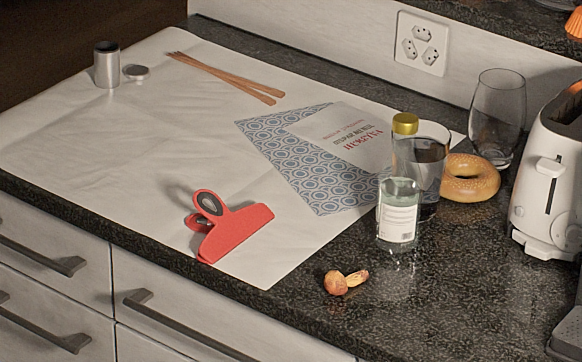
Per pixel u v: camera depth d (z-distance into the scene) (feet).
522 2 6.819
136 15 14.523
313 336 5.644
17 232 6.494
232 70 7.329
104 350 6.523
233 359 6.063
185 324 6.130
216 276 5.791
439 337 5.574
